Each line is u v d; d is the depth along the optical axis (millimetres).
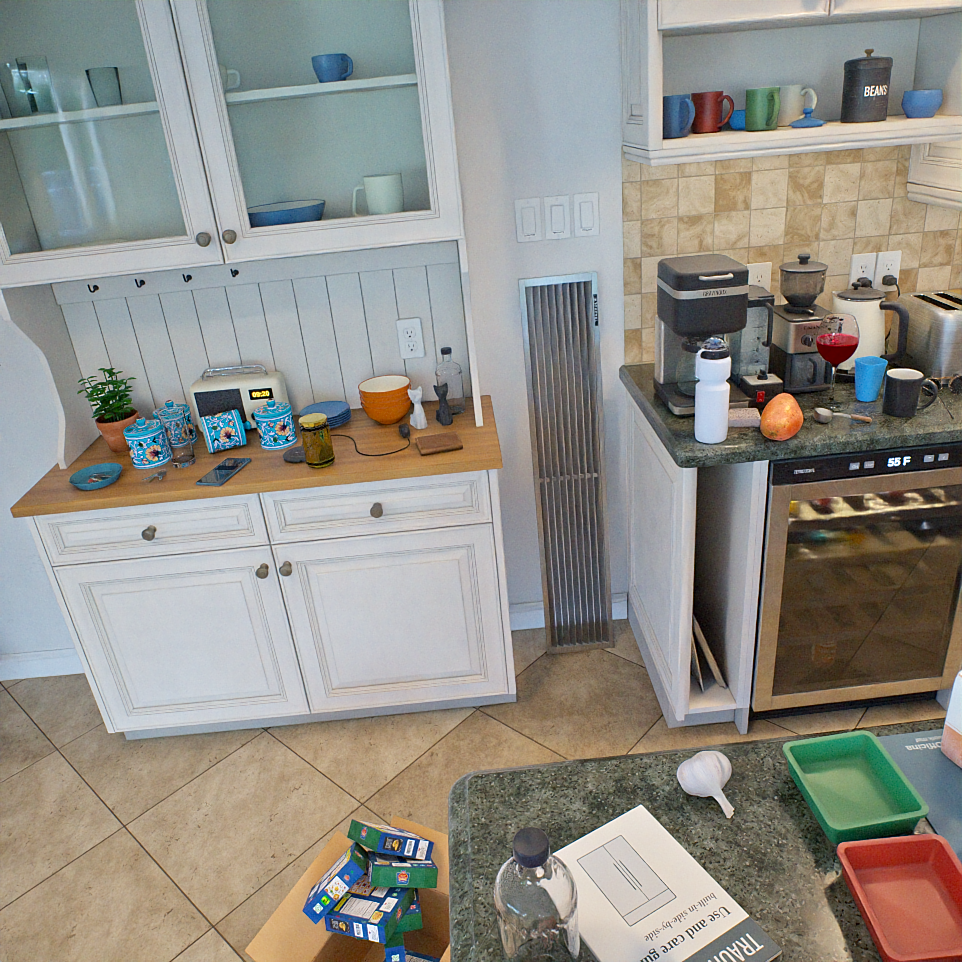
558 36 1975
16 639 2663
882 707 2243
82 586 2071
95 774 2277
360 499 2011
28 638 2664
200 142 1765
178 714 2268
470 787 956
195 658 2186
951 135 1844
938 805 864
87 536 2008
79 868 1980
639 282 2245
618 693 2401
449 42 1969
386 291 2214
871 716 2216
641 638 2525
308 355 2281
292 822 2064
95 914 1856
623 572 2669
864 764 927
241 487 1944
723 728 2230
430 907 1677
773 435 1731
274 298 2206
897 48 2004
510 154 2090
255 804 2129
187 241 1858
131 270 1877
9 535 2494
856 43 1995
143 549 2035
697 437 1806
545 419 2347
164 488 1961
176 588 2088
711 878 809
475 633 2210
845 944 737
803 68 2015
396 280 2203
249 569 2078
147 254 1865
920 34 1987
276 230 1860
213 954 1743
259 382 2191
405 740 2301
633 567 2580
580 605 2702
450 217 1868
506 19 1953
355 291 2210
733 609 2099
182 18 1662
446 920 1670
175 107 1735
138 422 2069
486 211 2149
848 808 873
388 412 2159
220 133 1760
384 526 2043
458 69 1996
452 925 814
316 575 2096
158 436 2077
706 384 1742
